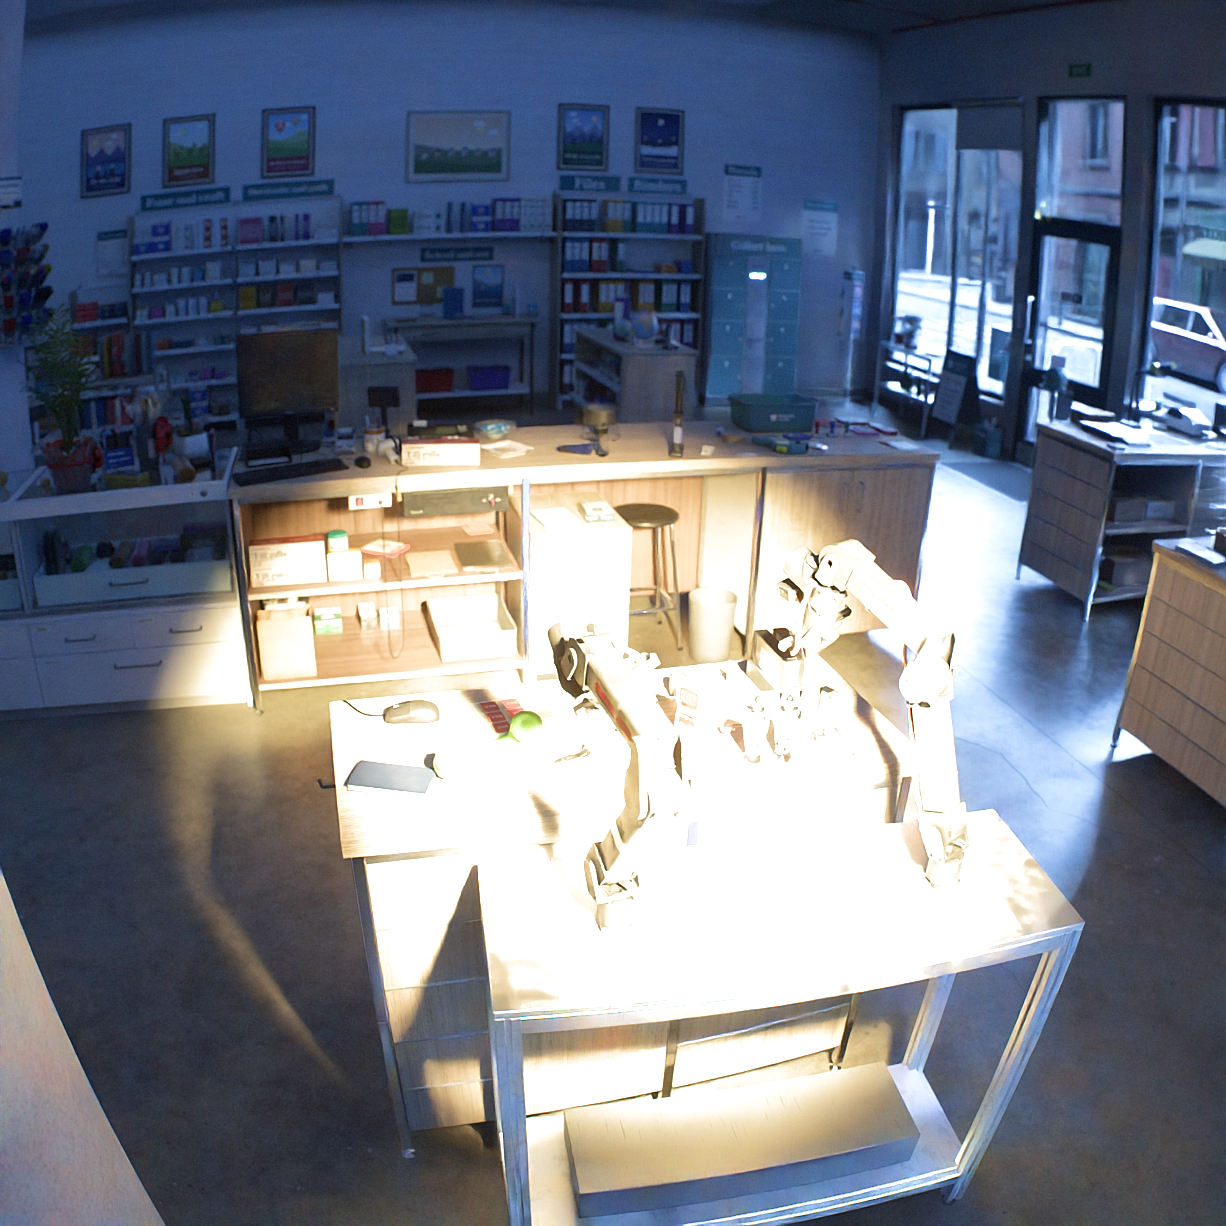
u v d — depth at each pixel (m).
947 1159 1.808
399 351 6.567
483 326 8.818
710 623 4.362
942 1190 1.841
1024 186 7.515
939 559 5.831
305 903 2.829
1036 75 7.014
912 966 1.451
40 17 6.833
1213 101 5.346
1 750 3.464
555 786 1.793
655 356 6.801
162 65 7.493
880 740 1.961
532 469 3.825
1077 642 4.731
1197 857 3.001
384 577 3.904
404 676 4.010
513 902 1.584
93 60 7.255
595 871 1.505
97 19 7.101
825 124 9.425
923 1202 1.846
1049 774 3.571
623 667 1.416
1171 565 3.357
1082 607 5.175
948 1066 2.247
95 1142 1.058
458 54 8.249
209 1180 1.835
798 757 1.900
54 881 2.773
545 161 8.876
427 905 1.723
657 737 1.280
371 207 8.361
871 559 1.652
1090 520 4.870
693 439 4.327
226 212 8.190
